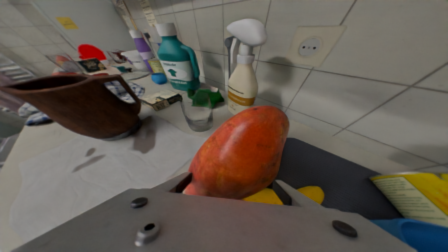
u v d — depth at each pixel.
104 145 0.290
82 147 0.288
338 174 0.213
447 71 0.163
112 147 0.284
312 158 0.239
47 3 0.745
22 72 1.053
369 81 0.220
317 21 0.220
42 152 0.282
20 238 0.165
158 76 0.533
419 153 0.233
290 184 0.203
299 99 0.336
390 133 0.244
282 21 0.255
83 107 0.211
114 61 1.013
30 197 0.203
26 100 0.179
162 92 0.440
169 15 0.513
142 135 0.312
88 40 0.936
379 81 0.212
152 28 0.700
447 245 0.102
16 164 0.259
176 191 0.088
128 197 0.053
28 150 0.288
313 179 0.208
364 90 0.232
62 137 0.318
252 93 0.266
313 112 0.331
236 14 0.314
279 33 0.273
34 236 0.166
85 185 0.218
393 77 0.198
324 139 0.278
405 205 0.149
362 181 0.202
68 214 0.184
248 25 0.181
